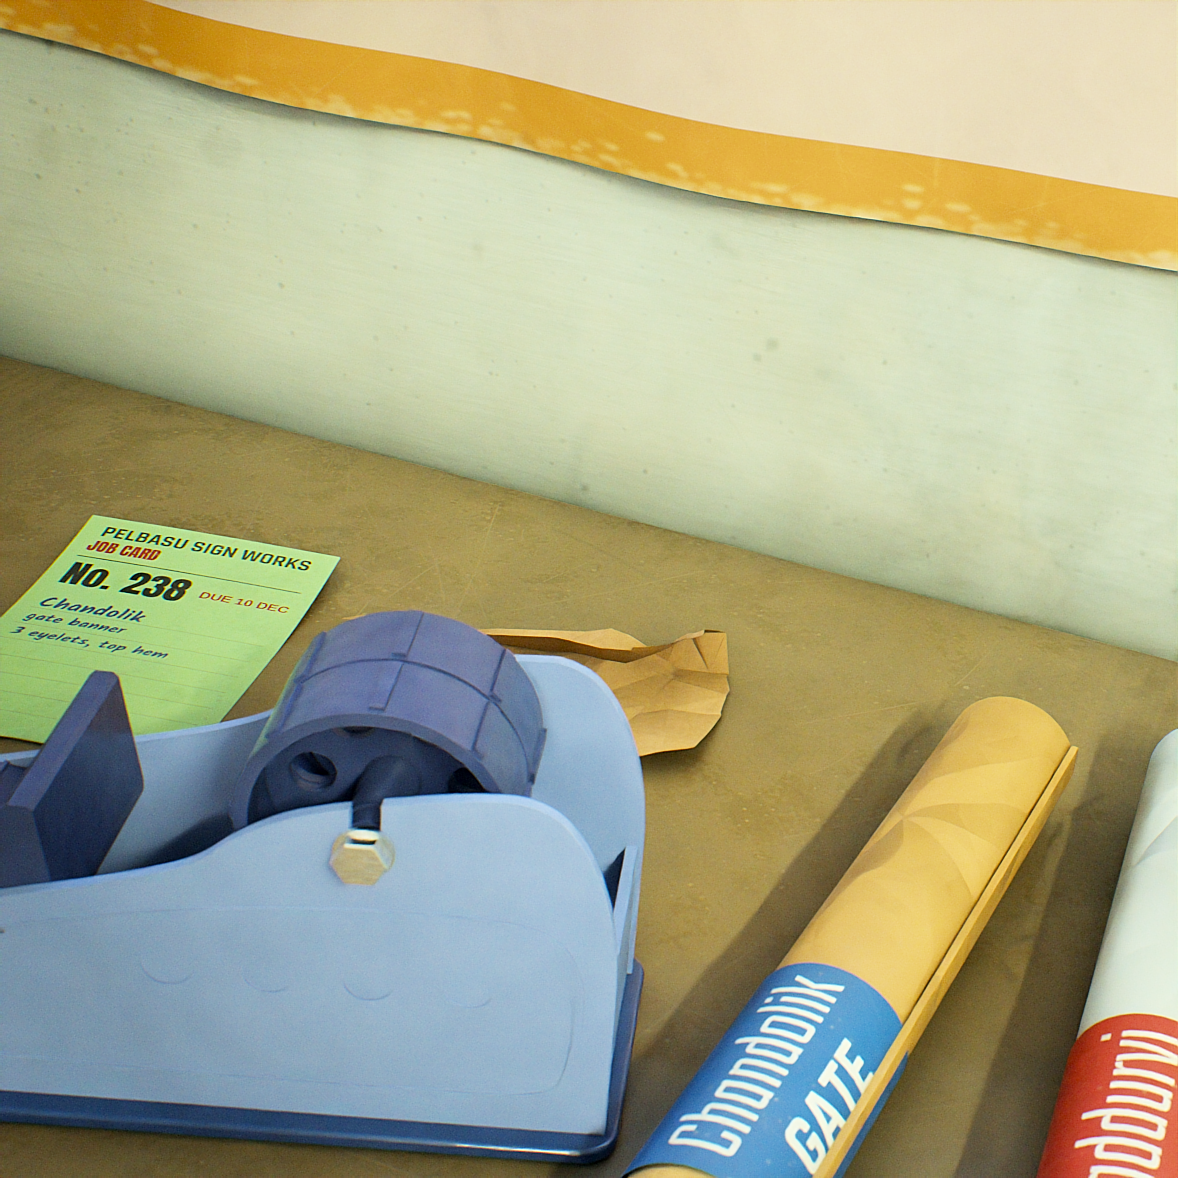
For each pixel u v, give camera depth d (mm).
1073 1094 574
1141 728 825
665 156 853
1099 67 795
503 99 873
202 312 967
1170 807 700
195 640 783
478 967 548
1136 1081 568
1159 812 700
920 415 888
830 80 824
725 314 894
